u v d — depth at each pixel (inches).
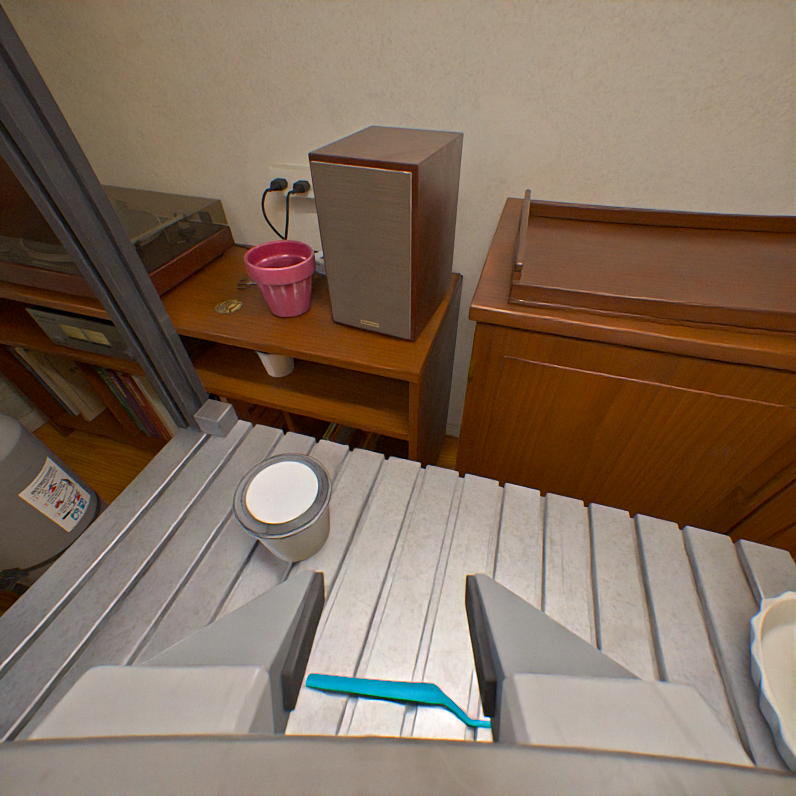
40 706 14.16
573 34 27.26
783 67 25.78
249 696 2.21
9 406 57.19
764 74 26.14
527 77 29.32
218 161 41.24
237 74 35.26
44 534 31.57
